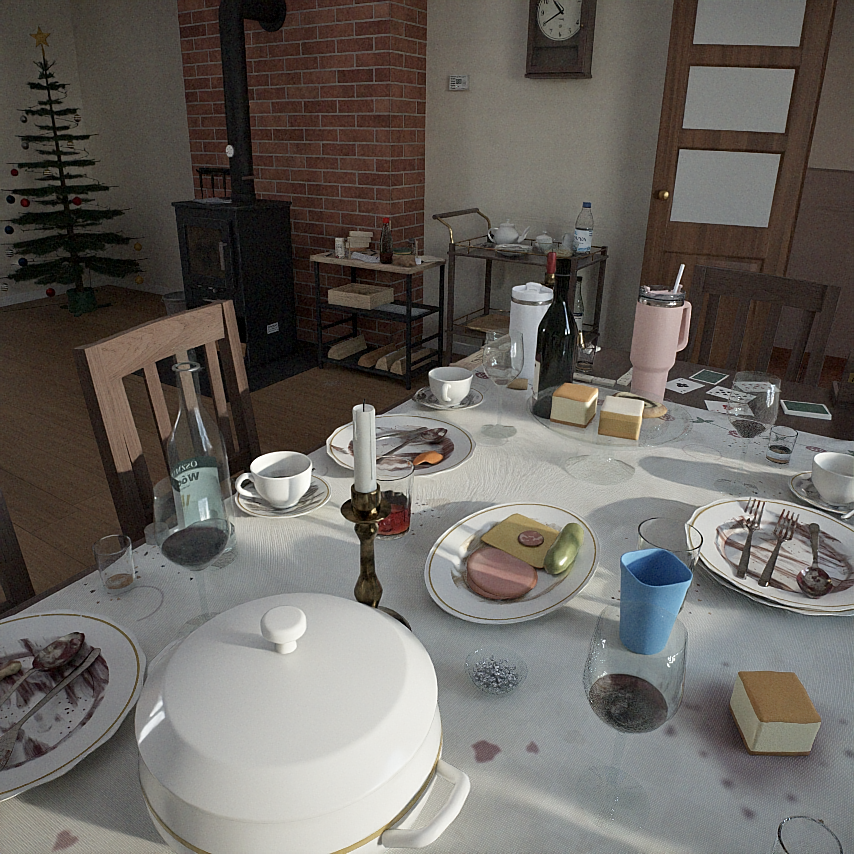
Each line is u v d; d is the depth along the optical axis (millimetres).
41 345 4237
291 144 3911
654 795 561
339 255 3542
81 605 771
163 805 431
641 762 592
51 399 3396
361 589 702
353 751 428
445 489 1048
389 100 3481
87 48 5083
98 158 5434
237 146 3660
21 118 4418
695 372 1585
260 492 954
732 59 2759
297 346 4138
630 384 1500
